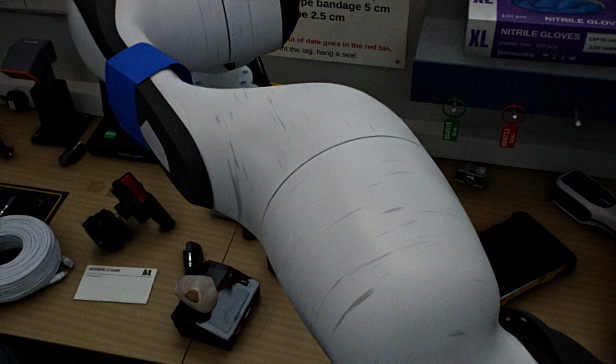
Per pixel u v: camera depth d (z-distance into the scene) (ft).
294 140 1.286
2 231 4.159
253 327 3.851
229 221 4.412
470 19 3.537
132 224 4.423
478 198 4.474
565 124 4.495
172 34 1.783
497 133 4.594
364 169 1.198
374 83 4.607
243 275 3.920
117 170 4.779
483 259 1.156
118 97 1.604
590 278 4.002
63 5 4.702
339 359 1.144
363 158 1.215
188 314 3.706
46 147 4.974
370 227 1.129
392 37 4.326
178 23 1.777
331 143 1.250
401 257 1.093
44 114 4.904
